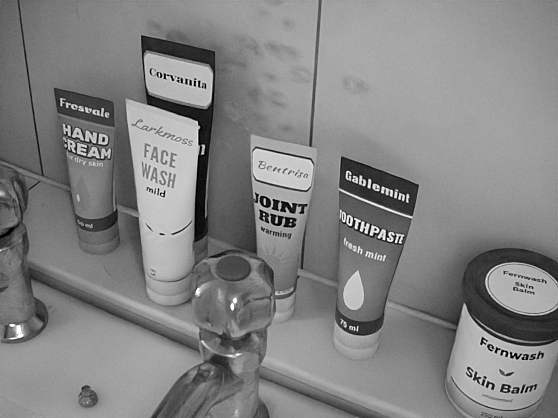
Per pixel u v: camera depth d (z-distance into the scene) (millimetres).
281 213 491
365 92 478
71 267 577
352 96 484
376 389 492
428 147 477
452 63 441
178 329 539
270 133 529
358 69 472
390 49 454
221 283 404
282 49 489
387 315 548
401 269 537
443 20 429
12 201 472
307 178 476
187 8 507
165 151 489
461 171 475
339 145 508
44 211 632
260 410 482
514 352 428
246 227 585
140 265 582
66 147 554
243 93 522
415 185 435
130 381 510
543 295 436
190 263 537
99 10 542
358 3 448
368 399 487
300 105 505
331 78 484
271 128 526
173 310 545
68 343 535
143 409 492
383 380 499
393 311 552
